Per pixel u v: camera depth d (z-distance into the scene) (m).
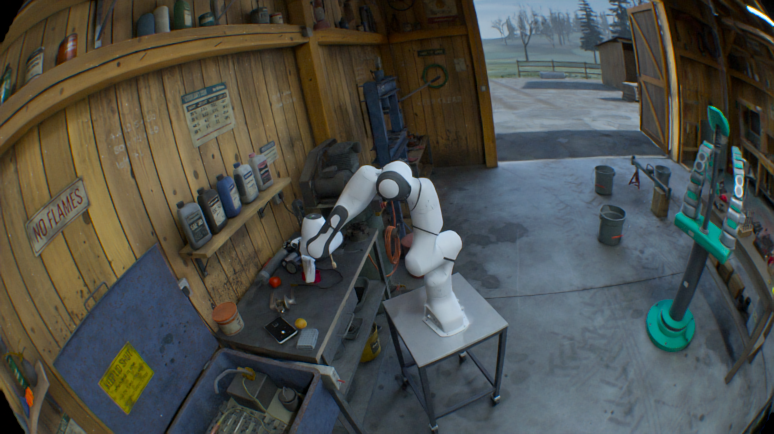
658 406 1.070
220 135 1.477
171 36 0.905
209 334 1.181
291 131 2.178
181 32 0.956
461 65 4.455
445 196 4.297
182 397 0.913
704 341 1.228
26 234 0.364
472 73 4.482
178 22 0.960
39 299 0.391
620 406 1.246
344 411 1.362
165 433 0.811
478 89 4.420
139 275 0.888
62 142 0.540
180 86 1.156
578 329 1.940
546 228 3.180
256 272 1.738
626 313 1.885
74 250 0.619
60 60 0.374
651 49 3.926
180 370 0.960
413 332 1.372
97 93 0.680
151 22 0.782
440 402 1.727
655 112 4.605
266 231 1.868
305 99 2.347
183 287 1.145
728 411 0.487
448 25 4.206
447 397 1.751
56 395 0.297
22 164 0.326
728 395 0.618
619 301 2.018
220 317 1.251
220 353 1.182
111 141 0.803
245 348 1.342
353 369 1.505
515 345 1.998
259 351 1.317
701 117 3.430
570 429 1.274
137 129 0.938
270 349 1.194
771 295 0.442
